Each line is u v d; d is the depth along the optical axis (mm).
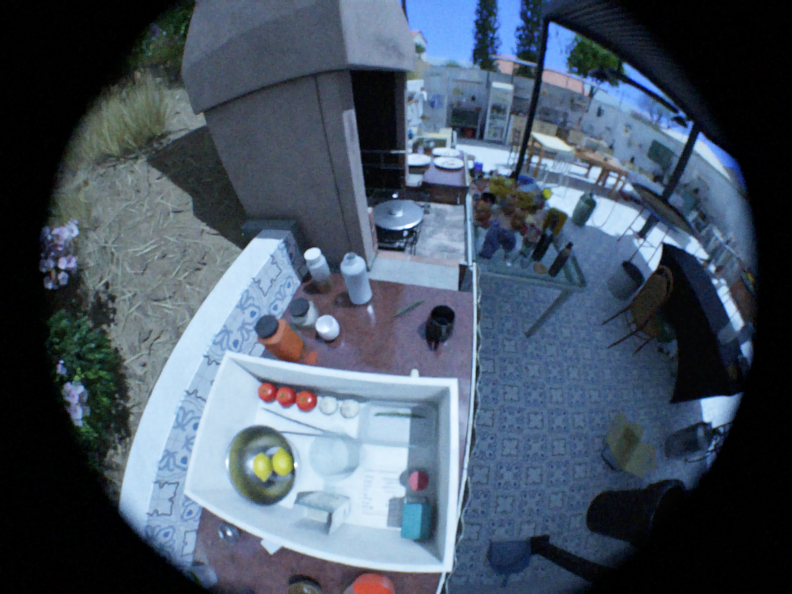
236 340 595
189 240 718
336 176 673
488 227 1423
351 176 667
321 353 725
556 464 1070
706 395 664
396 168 1467
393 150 1426
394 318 809
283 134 575
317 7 265
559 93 4090
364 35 397
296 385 618
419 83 2957
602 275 2155
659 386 1218
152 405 358
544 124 4552
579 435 1165
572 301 1943
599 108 3892
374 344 745
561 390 1413
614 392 1311
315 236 909
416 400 595
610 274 2161
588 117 4247
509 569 611
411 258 1069
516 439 1235
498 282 2136
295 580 250
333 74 426
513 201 1446
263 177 712
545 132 4713
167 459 295
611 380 1383
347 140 580
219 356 527
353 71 1038
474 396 662
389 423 570
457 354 711
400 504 425
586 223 2862
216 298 599
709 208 2448
